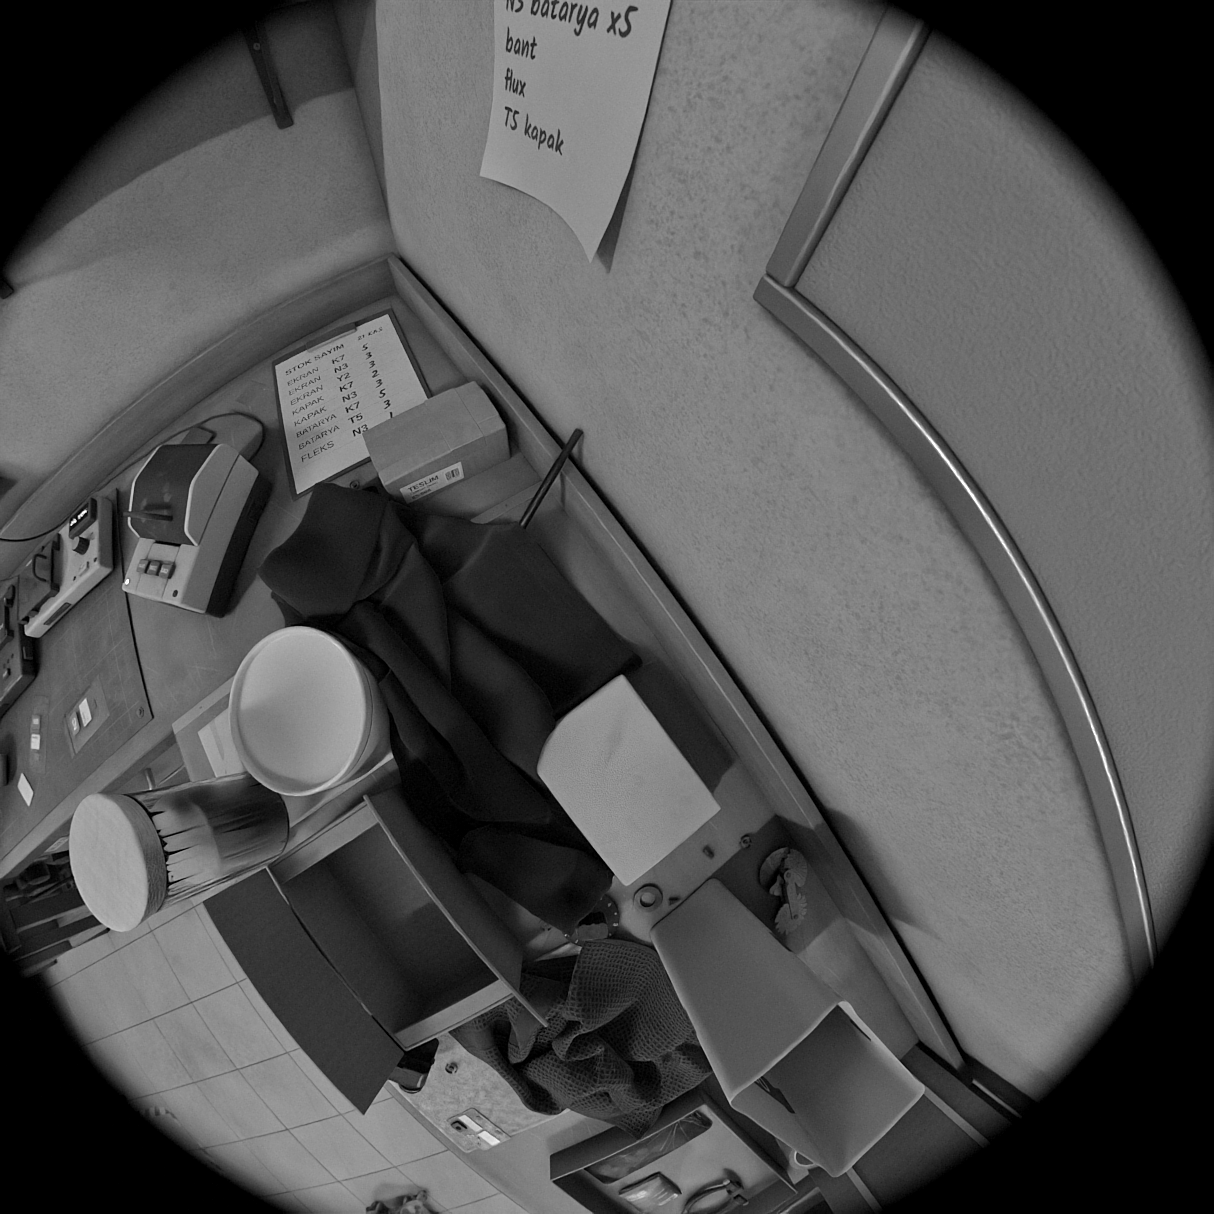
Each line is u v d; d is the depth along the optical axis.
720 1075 0.140
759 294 0.113
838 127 0.054
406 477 0.373
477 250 0.289
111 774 0.296
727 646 0.333
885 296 0.081
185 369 0.391
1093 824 0.084
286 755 0.281
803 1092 0.171
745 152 0.087
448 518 0.402
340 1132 0.657
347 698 0.301
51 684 0.304
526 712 0.329
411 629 0.356
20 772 0.259
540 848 0.313
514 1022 0.247
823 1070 0.179
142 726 0.318
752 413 0.172
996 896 0.147
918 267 0.068
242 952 0.177
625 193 0.139
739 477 0.207
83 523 0.328
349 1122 0.681
